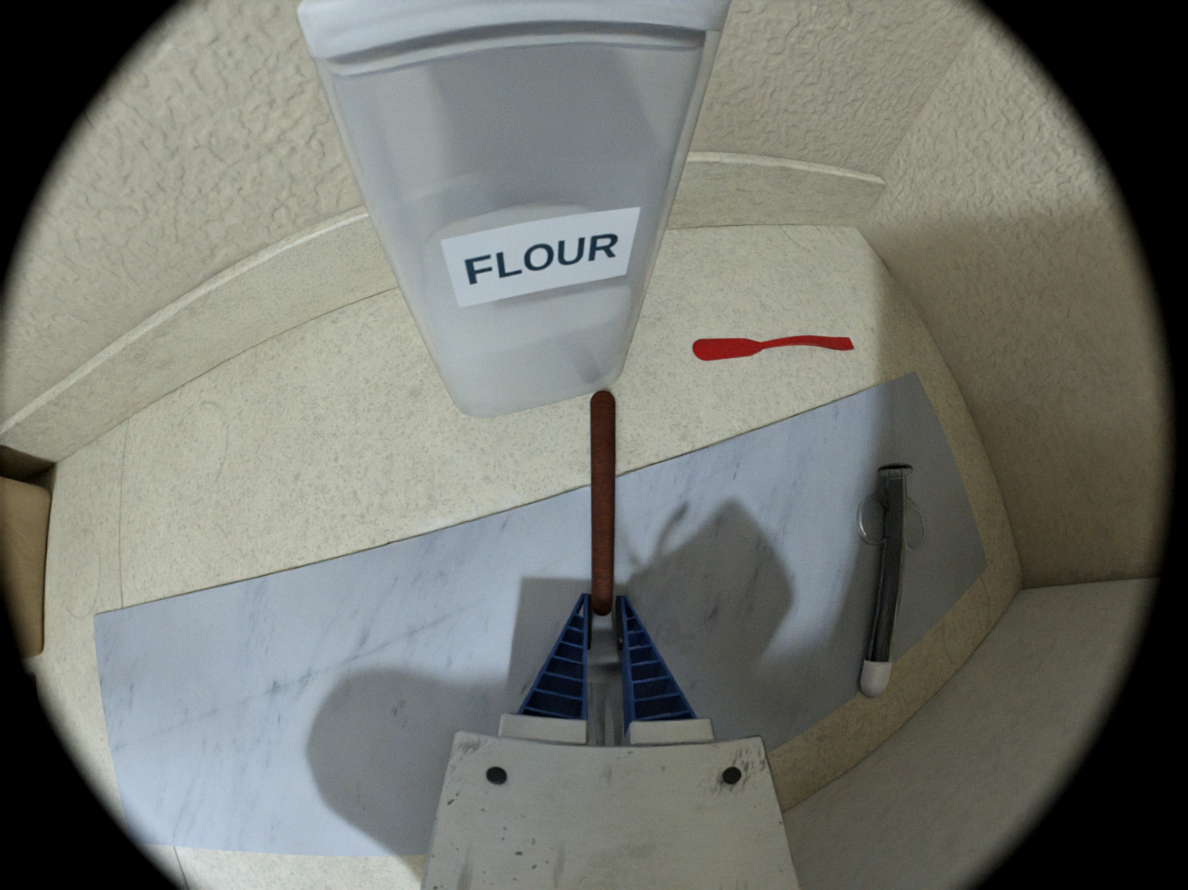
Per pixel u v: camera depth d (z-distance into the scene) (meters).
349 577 0.194
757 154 0.248
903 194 0.261
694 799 0.081
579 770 0.092
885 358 0.276
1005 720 0.111
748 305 0.278
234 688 0.158
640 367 0.252
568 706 0.136
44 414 0.142
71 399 0.153
